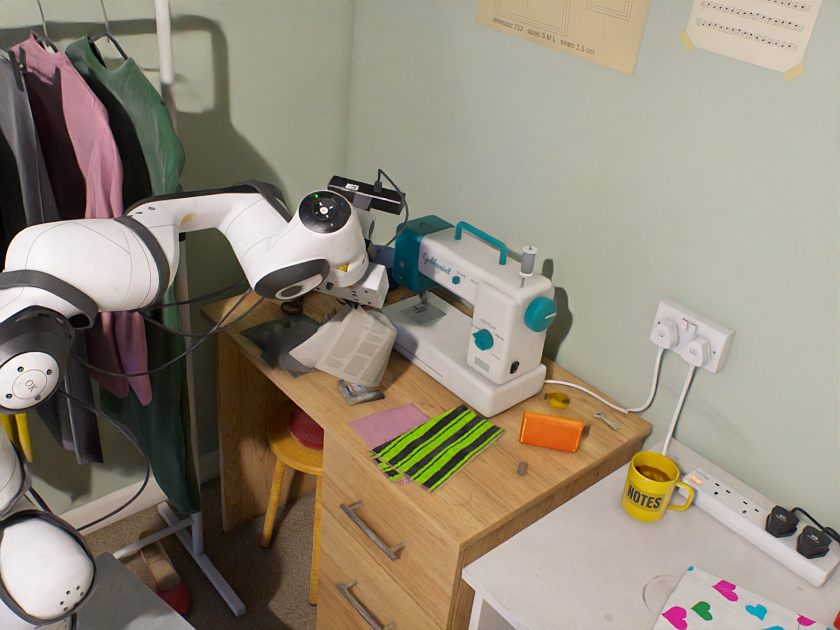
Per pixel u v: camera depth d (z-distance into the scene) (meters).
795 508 1.399
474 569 1.290
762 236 1.382
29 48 1.406
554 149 1.680
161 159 1.355
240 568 2.170
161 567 2.121
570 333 1.787
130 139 1.425
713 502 1.429
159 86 1.809
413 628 1.561
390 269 1.998
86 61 1.484
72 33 1.639
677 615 1.239
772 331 1.416
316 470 1.882
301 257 1.107
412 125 2.005
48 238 0.872
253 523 2.312
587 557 1.332
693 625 1.226
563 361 1.827
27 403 0.843
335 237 1.093
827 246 1.302
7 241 1.524
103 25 1.672
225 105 1.937
